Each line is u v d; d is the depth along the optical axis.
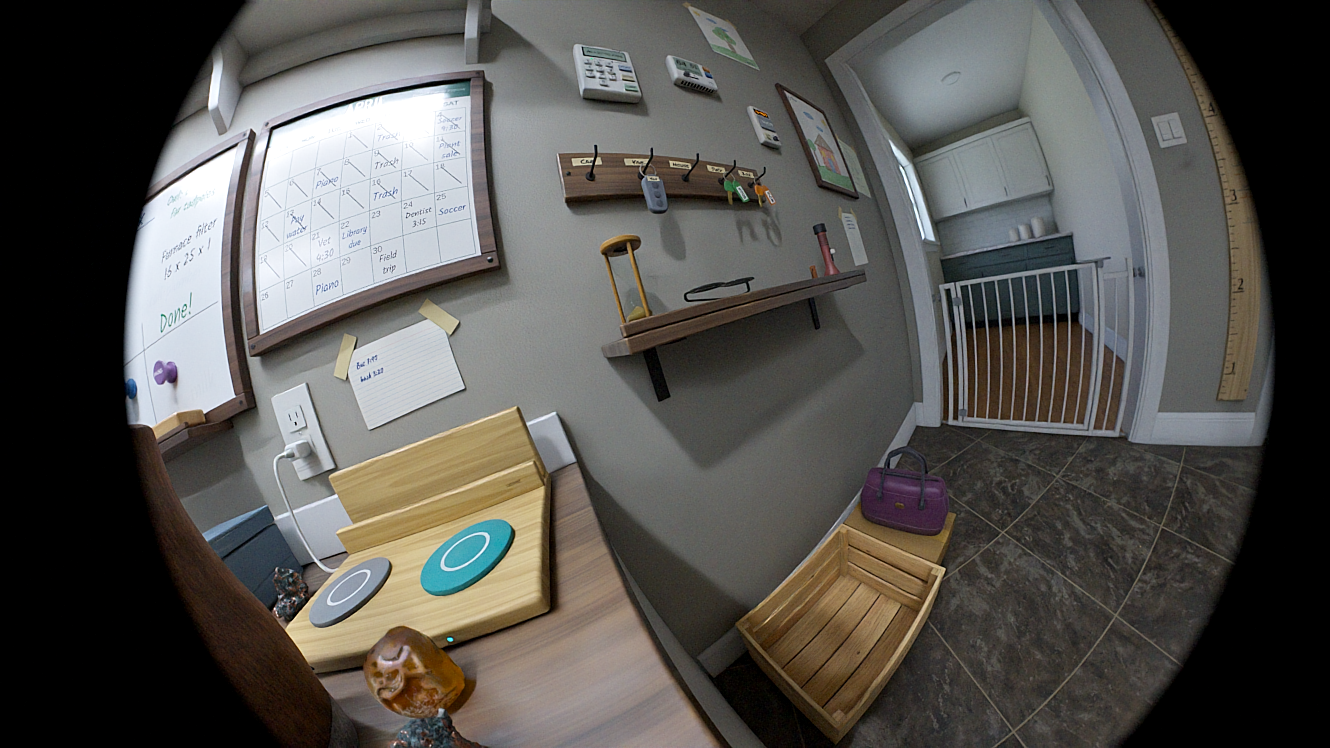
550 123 0.307
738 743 0.098
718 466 0.462
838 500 0.714
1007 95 1.012
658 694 0.059
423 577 0.099
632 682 0.065
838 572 0.611
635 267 0.302
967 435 0.930
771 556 0.542
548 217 0.317
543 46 0.278
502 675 0.061
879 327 0.904
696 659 0.413
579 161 0.321
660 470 0.400
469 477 0.214
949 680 0.210
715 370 0.465
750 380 0.510
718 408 0.466
